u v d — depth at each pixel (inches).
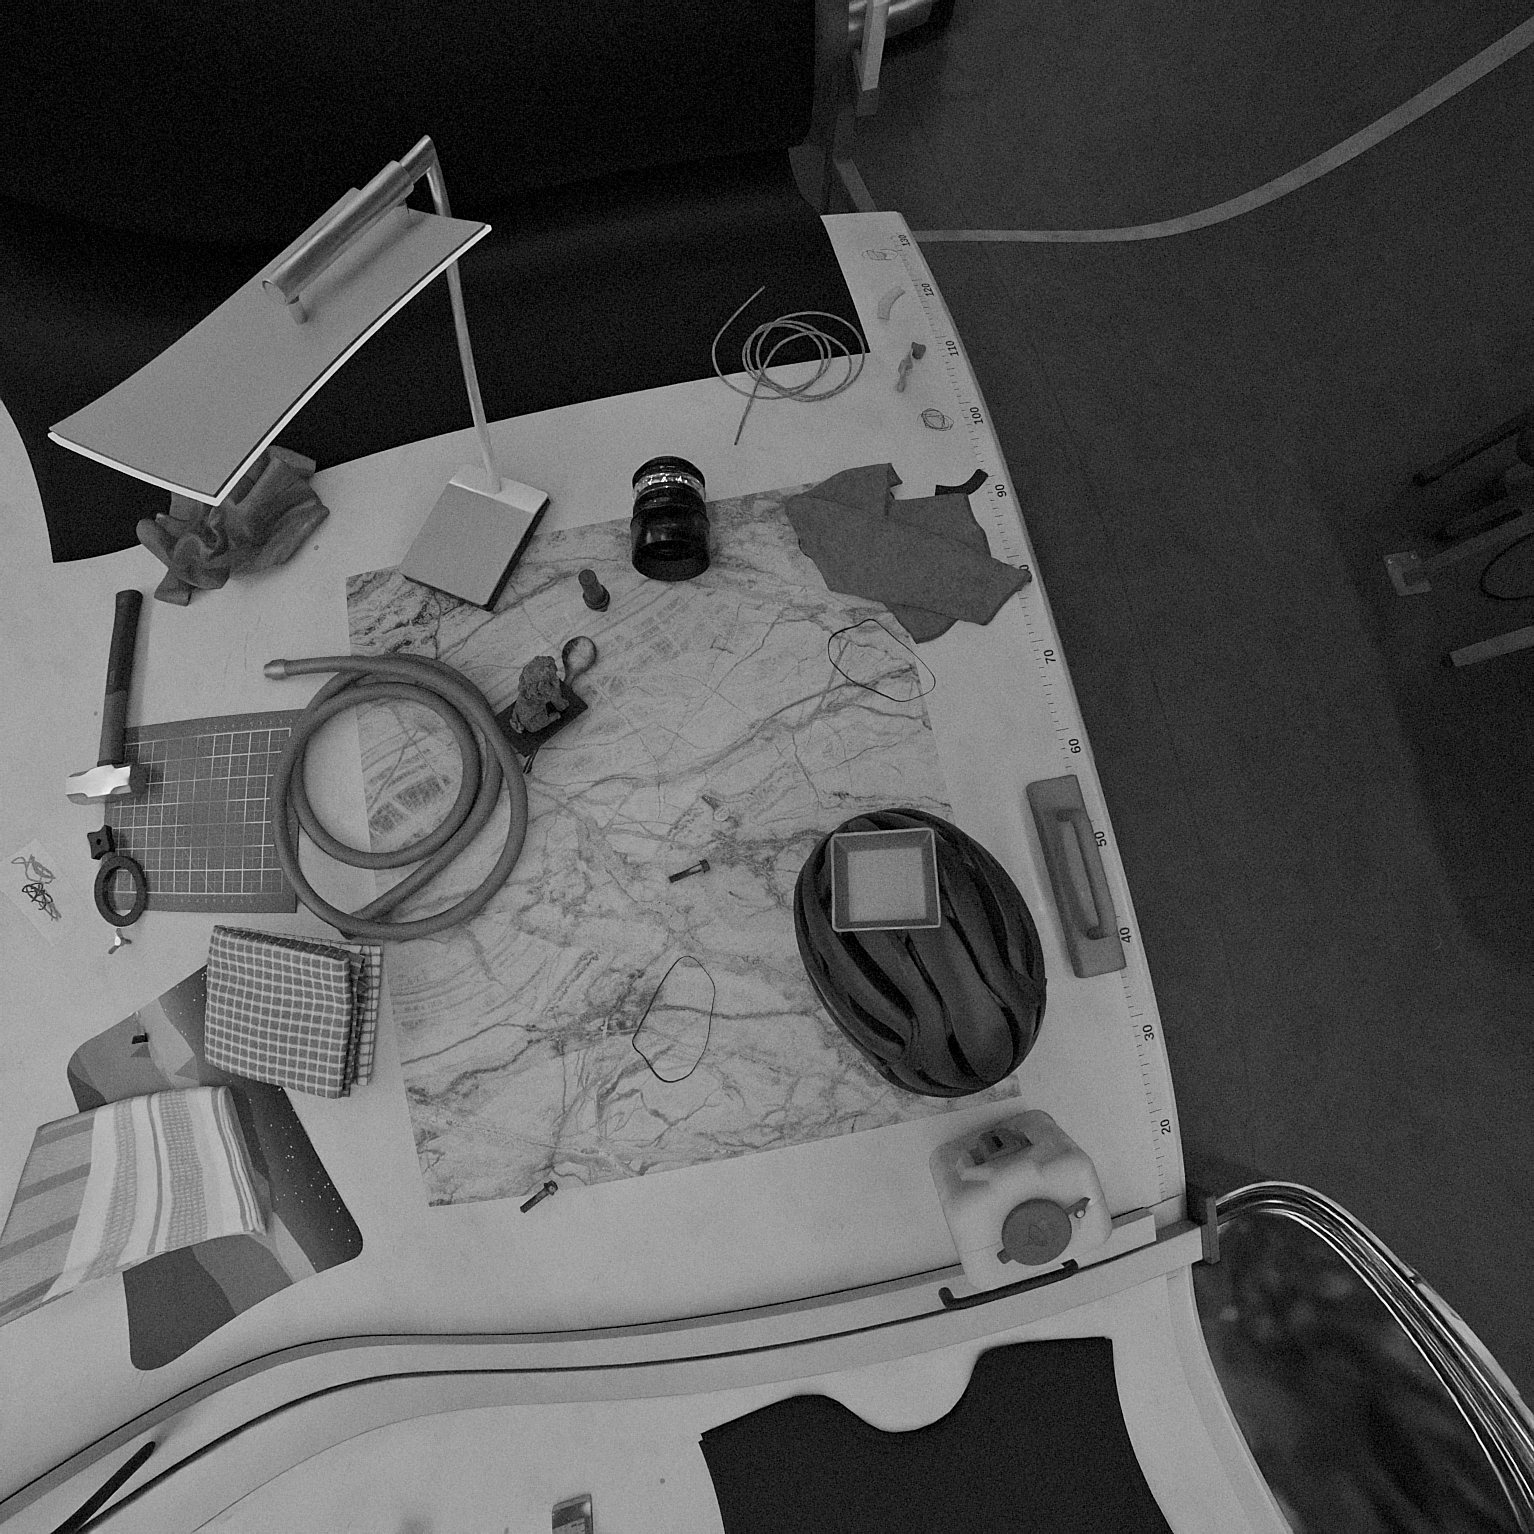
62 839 32.29
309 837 32.20
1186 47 81.64
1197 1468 27.55
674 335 36.05
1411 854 65.91
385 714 32.94
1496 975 63.93
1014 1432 27.35
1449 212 77.28
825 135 81.25
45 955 31.36
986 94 82.00
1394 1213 60.55
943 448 34.91
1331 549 71.33
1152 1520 26.99
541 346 36.06
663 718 32.80
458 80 30.89
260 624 33.87
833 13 33.24
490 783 31.71
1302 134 79.54
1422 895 65.22
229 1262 28.98
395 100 31.08
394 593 33.87
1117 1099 30.14
